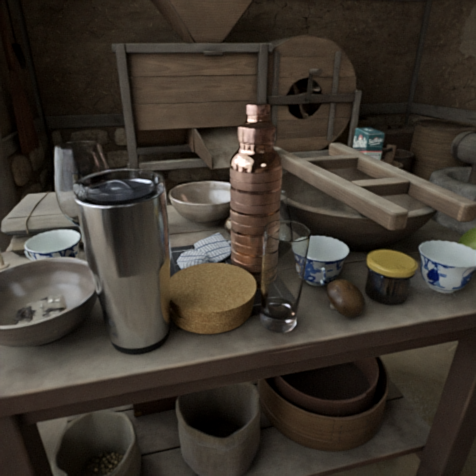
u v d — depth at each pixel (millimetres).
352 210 840
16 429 462
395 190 644
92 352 461
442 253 599
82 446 753
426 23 2985
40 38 2450
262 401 880
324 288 585
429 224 807
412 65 3119
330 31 2855
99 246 385
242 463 721
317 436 786
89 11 2452
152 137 2447
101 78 2627
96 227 375
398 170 702
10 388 411
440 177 2192
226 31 2001
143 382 439
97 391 429
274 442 817
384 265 525
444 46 2841
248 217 530
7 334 408
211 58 2032
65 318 430
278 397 809
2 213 1813
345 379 925
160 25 2578
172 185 2919
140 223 380
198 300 489
